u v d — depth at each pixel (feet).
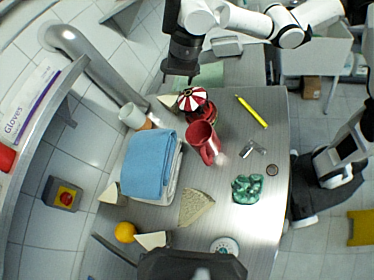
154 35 3.062
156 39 3.129
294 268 2.644
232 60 2.748
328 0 0.794
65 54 1.598
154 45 3.093
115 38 2.248
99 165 2.169
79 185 1.870
